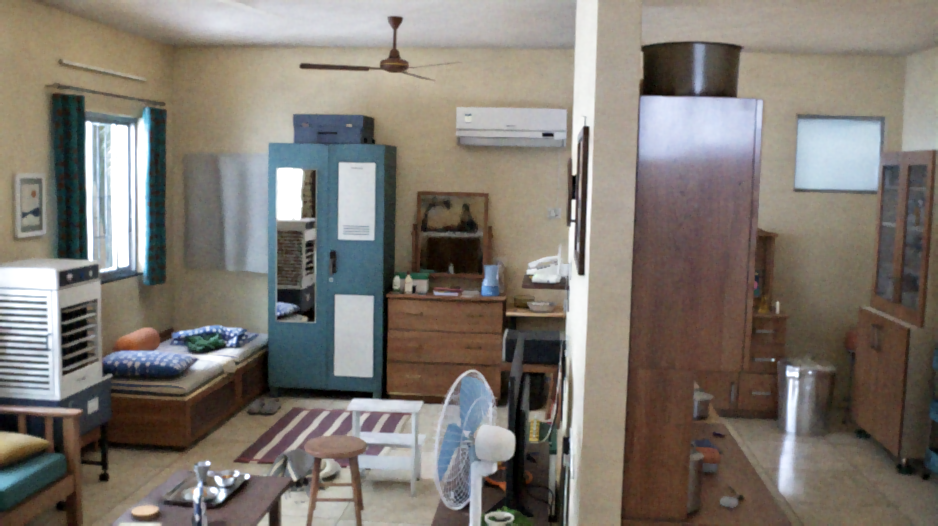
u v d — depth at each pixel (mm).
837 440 6180
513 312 6761
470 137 6956
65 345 4567
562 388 4474
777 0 4842
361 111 7221
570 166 3547
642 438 2423
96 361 4885
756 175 2331
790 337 7050
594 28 2440
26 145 5305
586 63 3020
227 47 7280
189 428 5607
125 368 5623
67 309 4594
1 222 5083
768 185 6959
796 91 6872
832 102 6852
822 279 6984
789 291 7018
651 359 2400
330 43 6999
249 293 7455
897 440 5449
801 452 5896
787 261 6998
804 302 7014
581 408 2510
